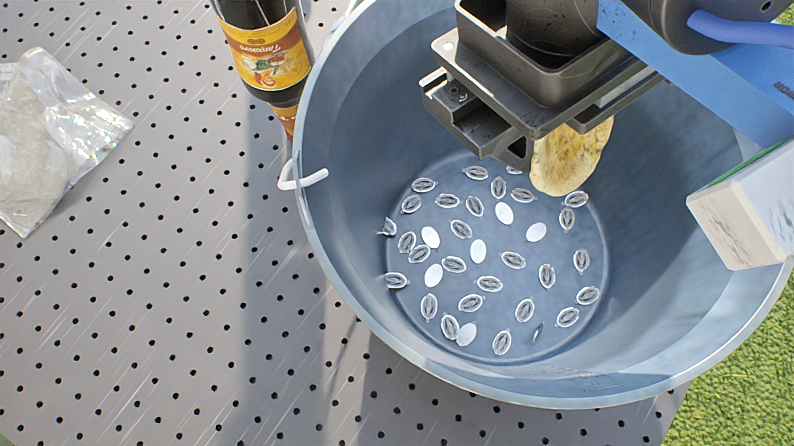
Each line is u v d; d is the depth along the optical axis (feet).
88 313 1.970
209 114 2.209
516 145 1.002
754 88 0.589
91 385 1.895
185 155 2.156
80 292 1.993
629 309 1.722
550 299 1.961
